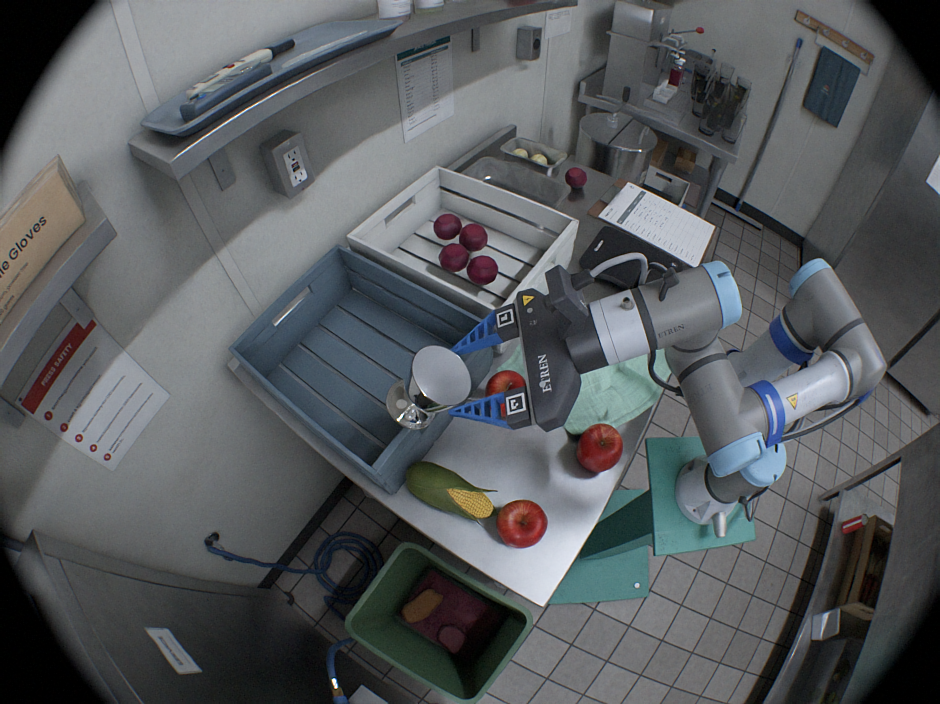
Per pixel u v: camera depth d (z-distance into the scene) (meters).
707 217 2.423
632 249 0.909
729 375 0.367
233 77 0.327
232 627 0.686
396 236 0.896
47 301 0.207
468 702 0.743
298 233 0.745
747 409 0.343
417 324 0.795
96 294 0.402
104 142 0.308
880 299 1.447
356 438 0.676
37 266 0.205
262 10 0.393
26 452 0.316
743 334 1.902
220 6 0.330
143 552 0.631
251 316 0.736
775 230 2.385
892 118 0.978
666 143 2.188
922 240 1.049
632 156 1.191
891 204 1.103
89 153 0.294
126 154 0.352
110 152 0.325
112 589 0.404
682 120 1.392
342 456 0.634
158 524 0.666
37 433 0.338
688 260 0.915
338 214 0.817
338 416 0.697
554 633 1.205
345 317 0.814
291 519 1.214
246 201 0.597
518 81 1.114
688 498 0.613
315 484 1.263
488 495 0.633
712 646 1.107
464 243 0.829
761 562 1.275
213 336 0.666
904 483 0.793
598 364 0.374
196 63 0.366
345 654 1.055
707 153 2.342
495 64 0.970
